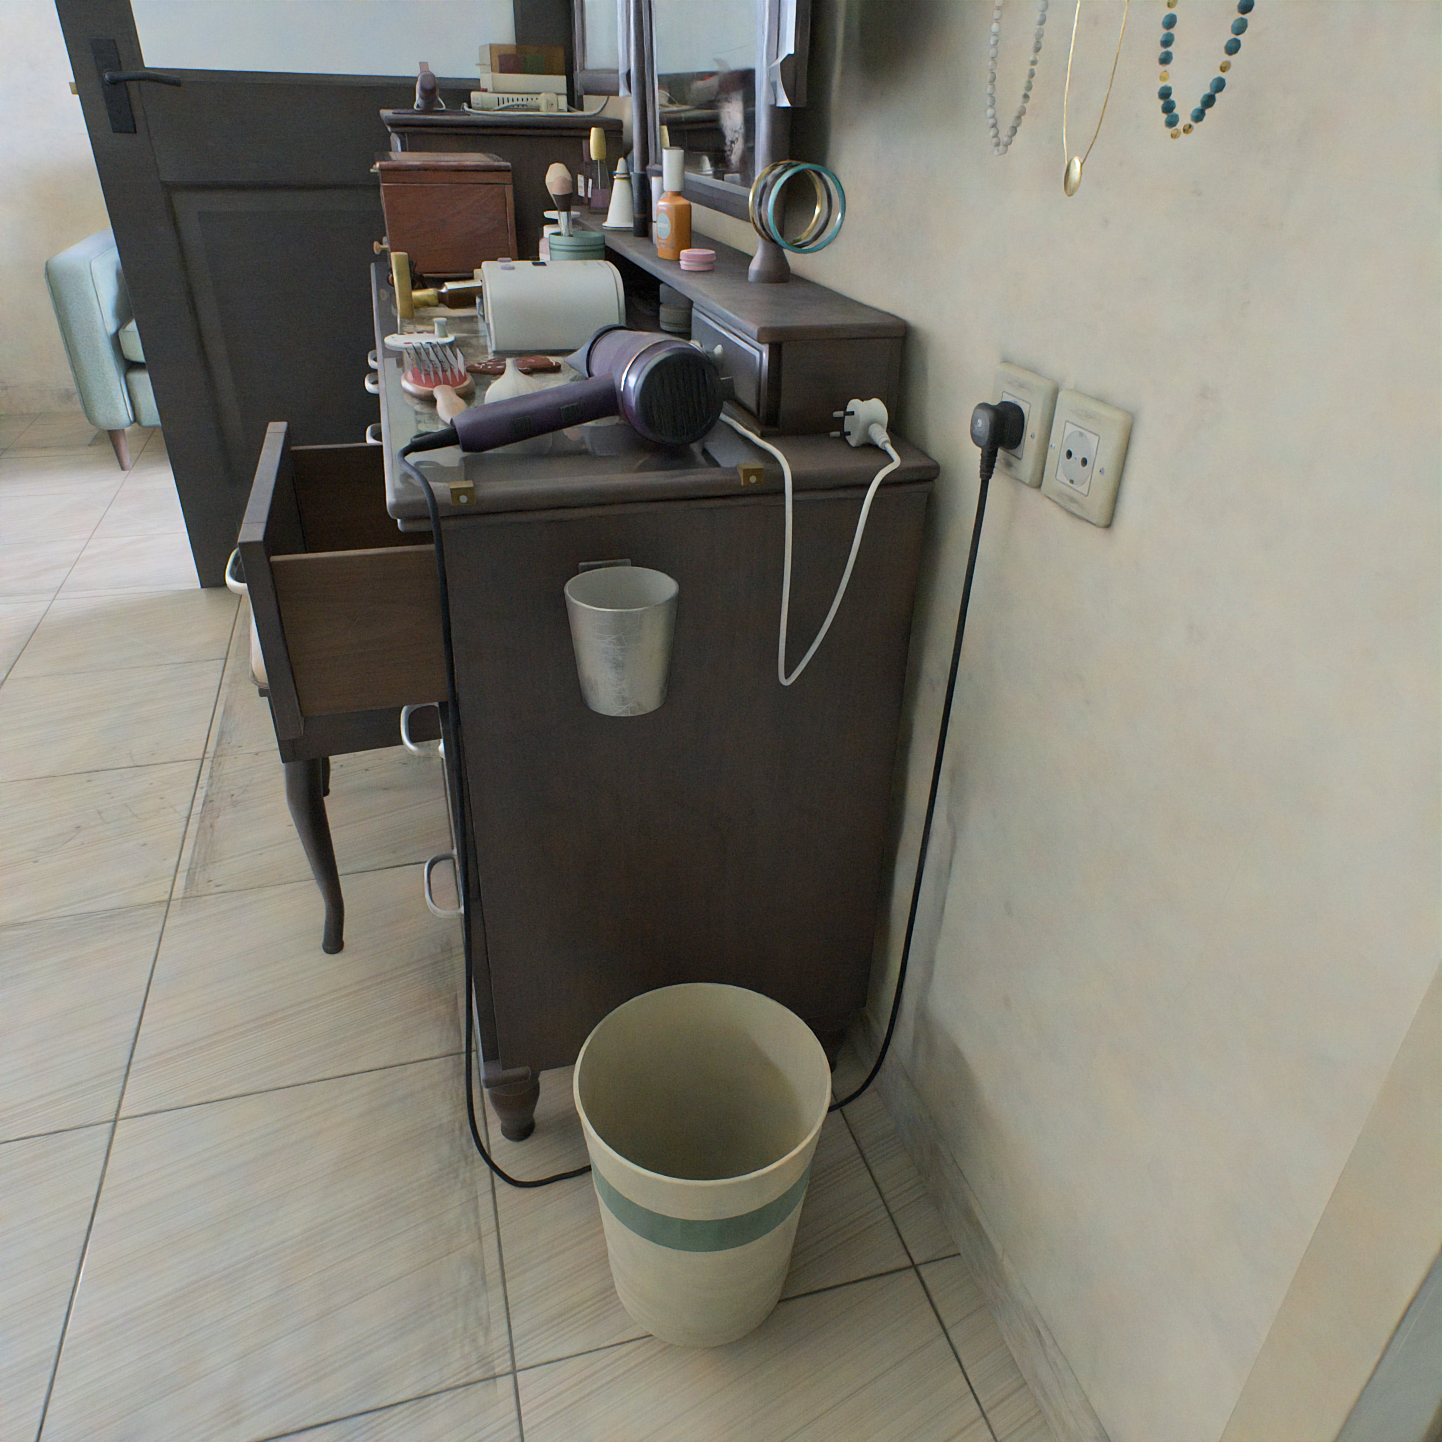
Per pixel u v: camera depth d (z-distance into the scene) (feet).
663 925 3.662
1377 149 1.689
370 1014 4.563
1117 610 2.445
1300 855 2.010
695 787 3.414
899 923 3.896
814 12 3.653
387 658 2.994
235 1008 4.582
